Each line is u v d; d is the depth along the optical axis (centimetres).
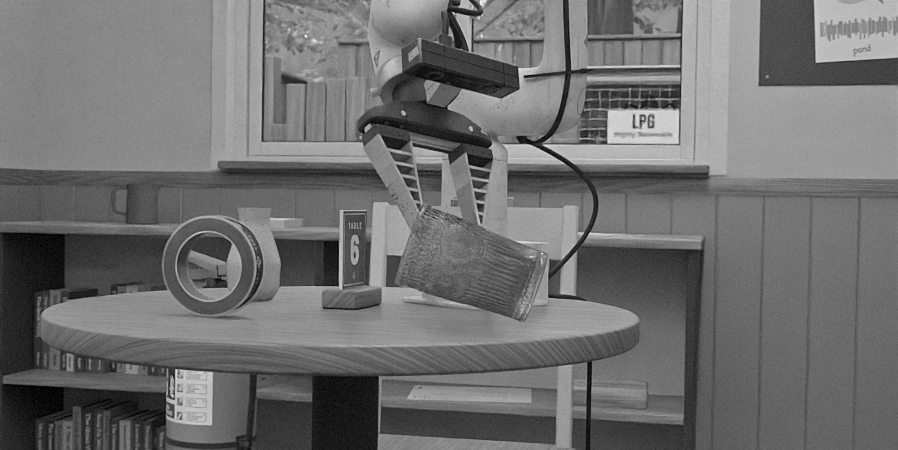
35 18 325.1
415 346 99.3
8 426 301.7
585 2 132.5
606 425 289.9
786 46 279.0
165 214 319.6
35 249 311.8
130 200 300.5
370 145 108.6
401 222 206.9
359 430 128.1
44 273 316.2
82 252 324.3
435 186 300.7
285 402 310.6
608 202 290.1
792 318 280.0
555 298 147.0
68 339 109.1
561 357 106.5
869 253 275.5
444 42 109.6
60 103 327.2
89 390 324.7
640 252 287.0
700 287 285.1
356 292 128.7
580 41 131.7
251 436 252.0
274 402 311.4
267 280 137.7
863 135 275.7
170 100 319.0
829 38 276.5
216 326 110.2
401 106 110.6
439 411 300.3
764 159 281.3
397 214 206.9
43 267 315.6
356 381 127.7
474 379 297.9
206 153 316.7
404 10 110.5
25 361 308.5
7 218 313.7
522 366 103.6
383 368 98.6
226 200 315.2
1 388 298.7
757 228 281.6
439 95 112.2
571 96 132.0
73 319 114.3
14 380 297.9
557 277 292.1
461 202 113.2
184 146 318.3
